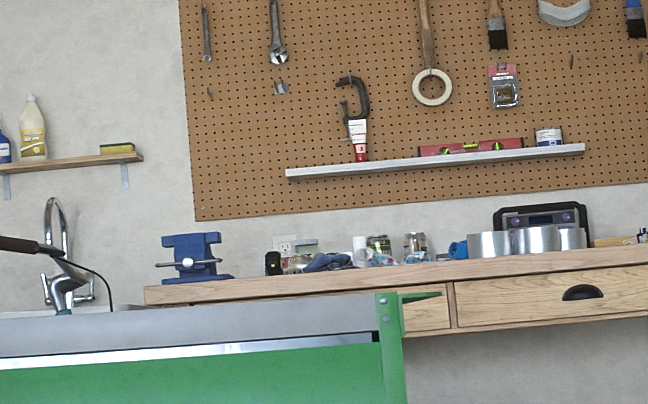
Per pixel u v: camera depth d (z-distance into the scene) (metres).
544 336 4.231
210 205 4.320
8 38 4.450
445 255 4.122
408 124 4.302
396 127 4.304
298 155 4.317
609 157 4.247
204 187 4.327
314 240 4.212
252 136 4.333
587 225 4.086
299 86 4.339
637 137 4.247
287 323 2.274
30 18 4.452
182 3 4.393
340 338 2.286
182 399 2.237
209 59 4.344
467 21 4.322
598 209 4.259
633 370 4.201
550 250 3.650
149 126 4.386
